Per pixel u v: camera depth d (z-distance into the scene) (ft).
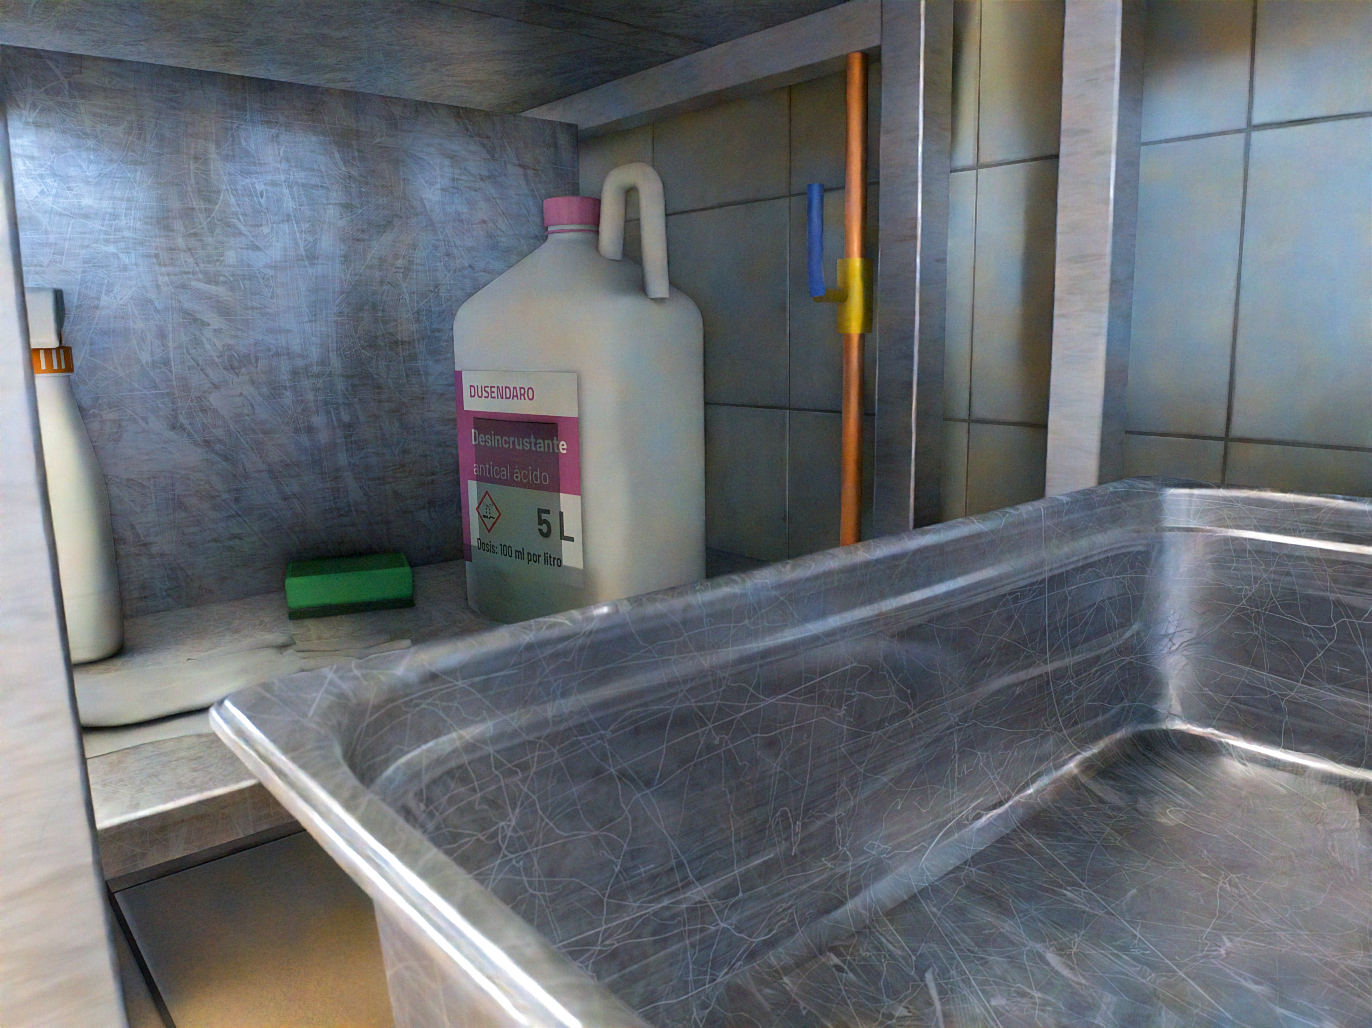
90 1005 0.887
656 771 1.040
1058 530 1.601
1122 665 1.768
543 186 3.203
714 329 3.309
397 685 0.821
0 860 0.825
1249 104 1.986
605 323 2.106
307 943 1.889
